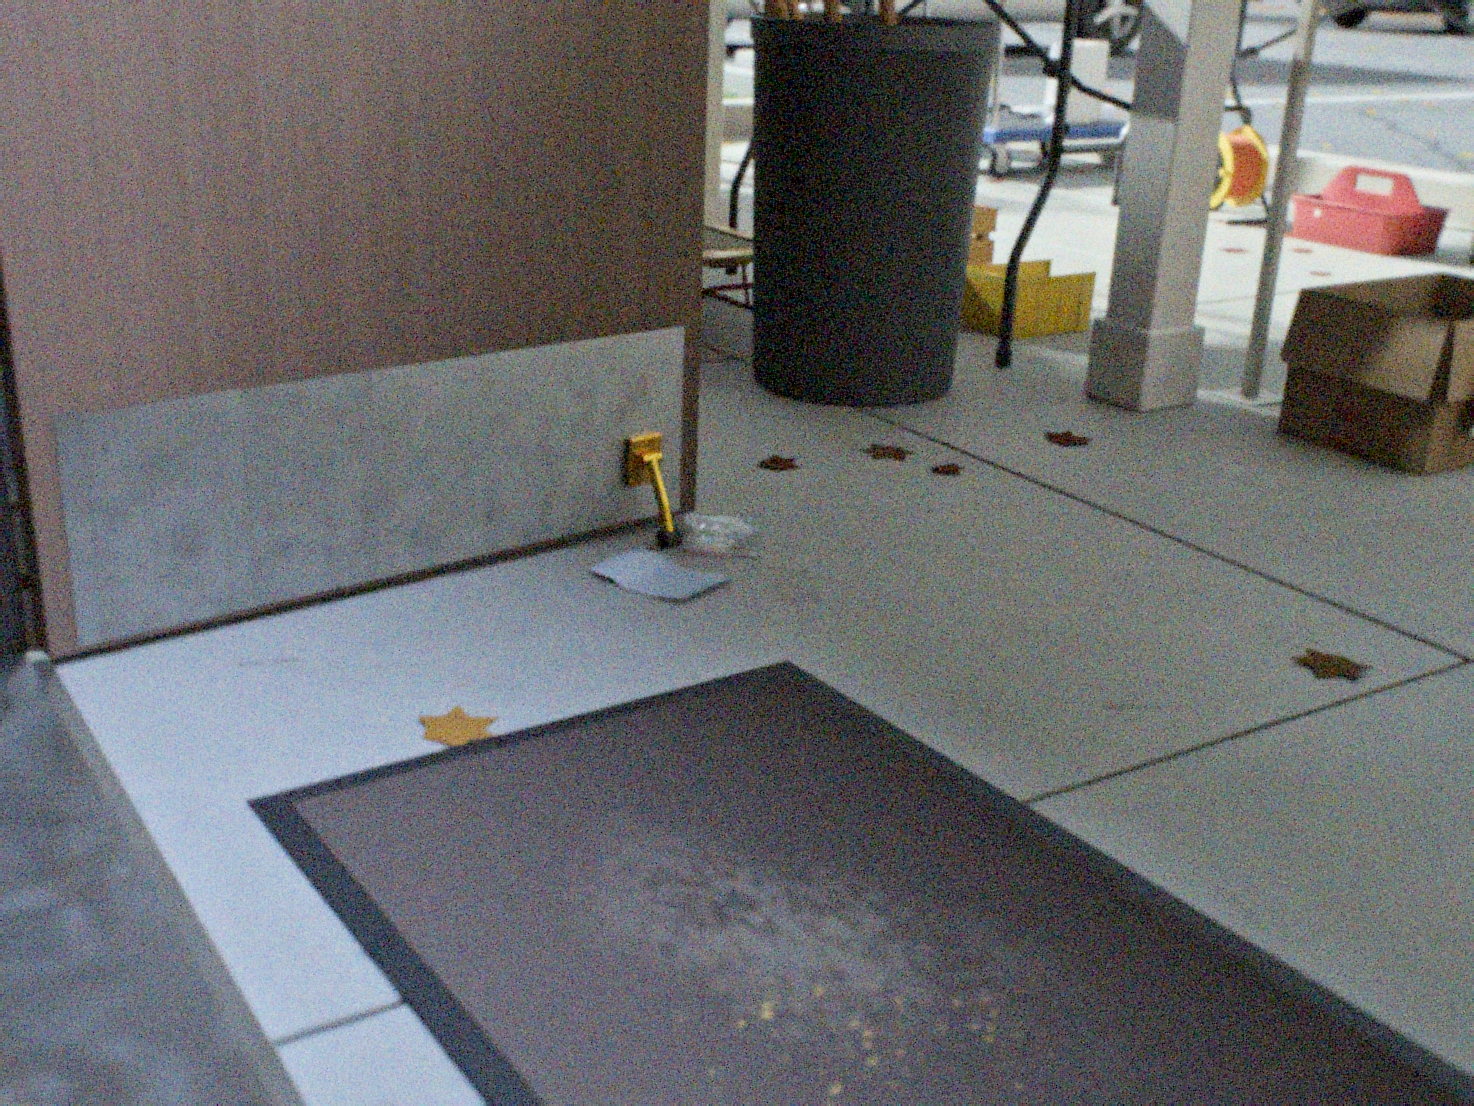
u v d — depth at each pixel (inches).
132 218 63.36
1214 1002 48.15
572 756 60.92
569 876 53.17
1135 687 69.12
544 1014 46.37
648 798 58.17
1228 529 88.74
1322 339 103.04
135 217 63.42
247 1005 46.59
